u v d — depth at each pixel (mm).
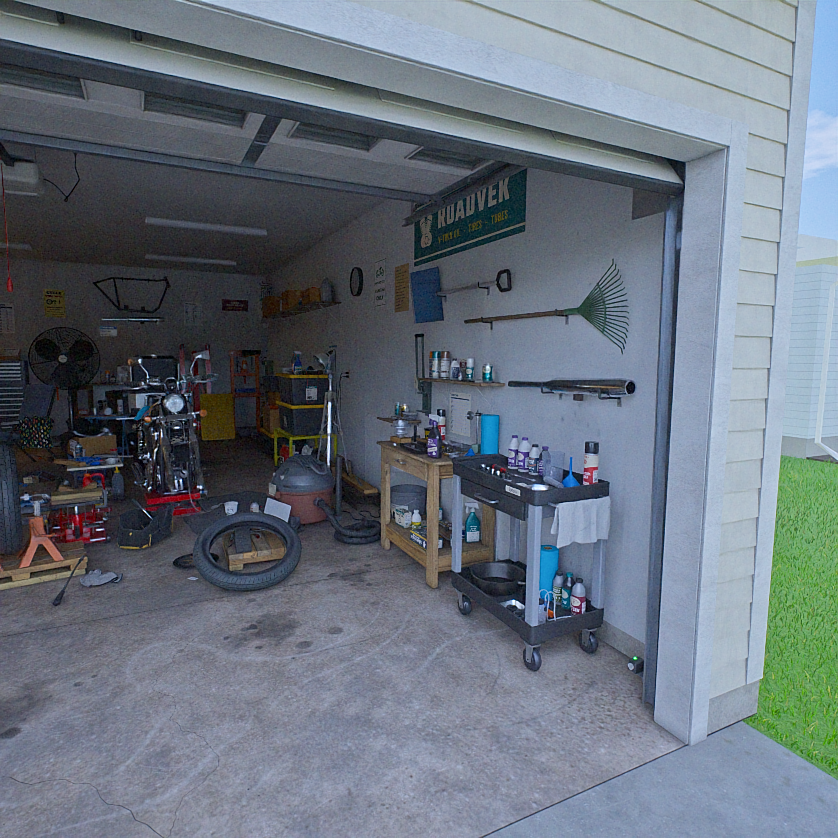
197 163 2948
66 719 2163
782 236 1998
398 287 4864
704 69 1749
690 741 2043
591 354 2796
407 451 3666
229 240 6887
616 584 2706
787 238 2012
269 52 1269
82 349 7260
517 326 3341
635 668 2286
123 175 4400
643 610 2562
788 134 1958
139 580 3491
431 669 2530
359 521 4770
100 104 2294
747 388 2007
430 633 2858
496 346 3549
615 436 2674
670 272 2108
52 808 1741
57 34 1169
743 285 1942
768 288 2006
